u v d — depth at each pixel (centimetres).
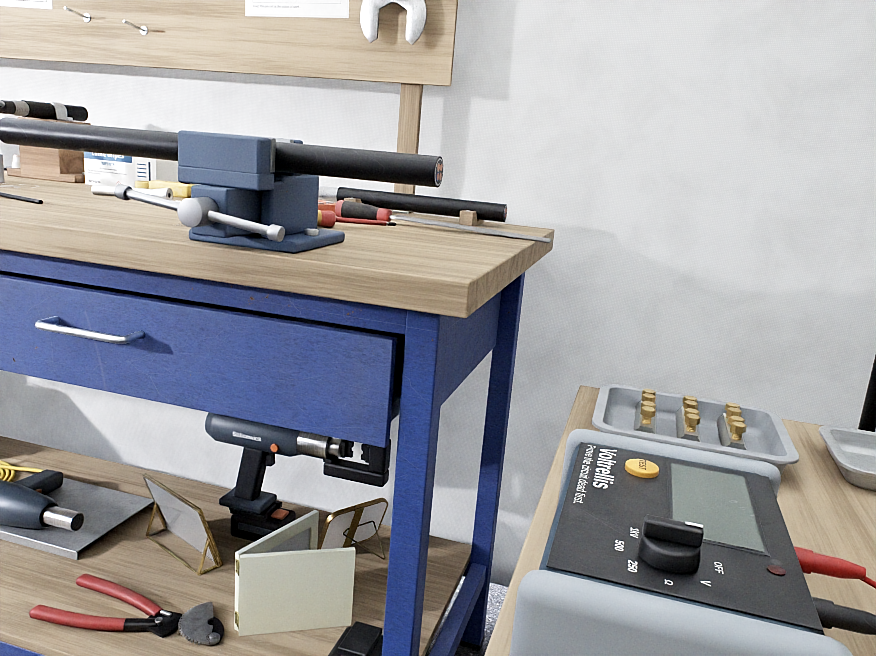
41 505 134.0
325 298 83.4
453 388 105.8
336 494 168.0
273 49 139.3
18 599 120.0
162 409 176.9
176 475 180.4
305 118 149.9
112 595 121.2
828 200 125.6
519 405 150.2
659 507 47.0
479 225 128.7
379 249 89.7
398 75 133.5
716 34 124.9
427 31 130.3
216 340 87.1
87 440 186.2
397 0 127.8
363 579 133.6
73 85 164.1
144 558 134.3
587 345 143.3
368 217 118.3
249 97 152.4
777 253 129.7
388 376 81.6
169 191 123.0
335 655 106.3
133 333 88.6
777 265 130.1
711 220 131.7
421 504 85.2
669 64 128.0
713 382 137.9
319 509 170.3
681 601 37.3
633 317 139.5
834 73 121.2
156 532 142.6
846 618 41.1
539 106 135.9
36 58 155.0
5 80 169.1
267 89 150.9
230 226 75.8
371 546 144.7
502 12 134.1
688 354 138.1
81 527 139.4
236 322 85.8
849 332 129.1
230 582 129.3
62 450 174.6
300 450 135.6
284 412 86.6
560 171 137.4
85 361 93.6
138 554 135.3
